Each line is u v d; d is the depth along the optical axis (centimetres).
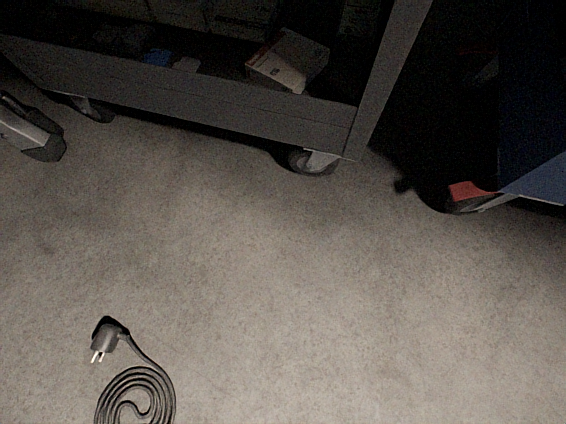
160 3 40.8
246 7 41.6
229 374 42.6
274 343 44.1
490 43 53.0
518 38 44.3
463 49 53.8
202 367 43.0
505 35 48.5
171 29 43.3
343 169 56.0
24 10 43.4
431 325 44.6
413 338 43.9
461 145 57.5
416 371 42.2
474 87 60.4
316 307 46.0
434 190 53.7
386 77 27.3
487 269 47.7
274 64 36.8
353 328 44.7
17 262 50.1
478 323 44.5
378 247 49.6
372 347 43.5
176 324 45.5
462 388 41.2
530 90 38.2
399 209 52.4
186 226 52.0
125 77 39.6
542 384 41.1
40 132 50.9
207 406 41.1
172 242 50.9
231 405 41.0
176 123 61.4
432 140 58.1
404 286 47.0
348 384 41.7
